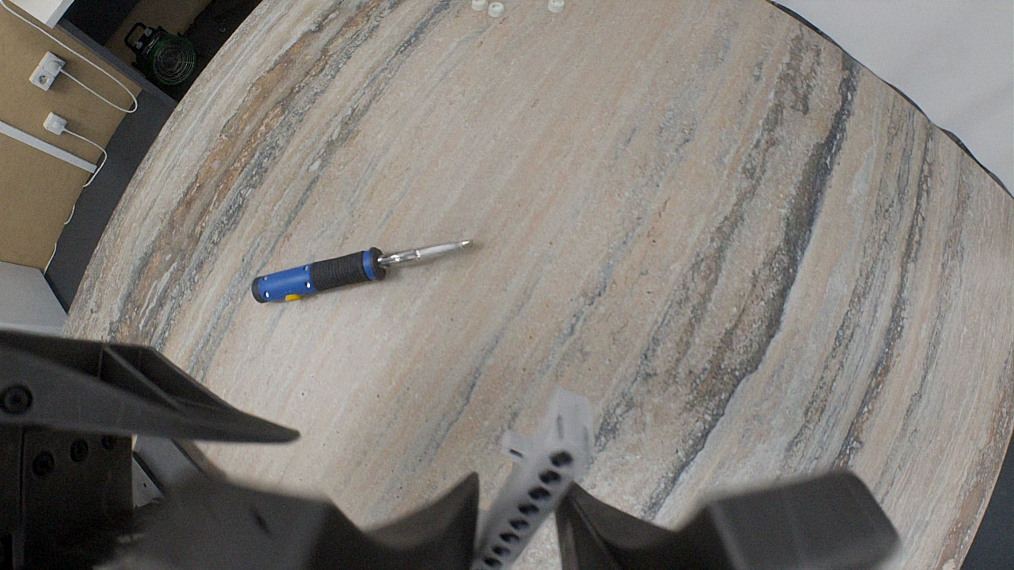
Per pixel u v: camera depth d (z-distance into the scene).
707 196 0.389
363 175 0.416
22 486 0.064
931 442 0.320
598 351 0.371
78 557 0.069
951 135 0.435
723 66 0.415
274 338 0.392
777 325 0.363
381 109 0.429
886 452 0.326
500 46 0.434
